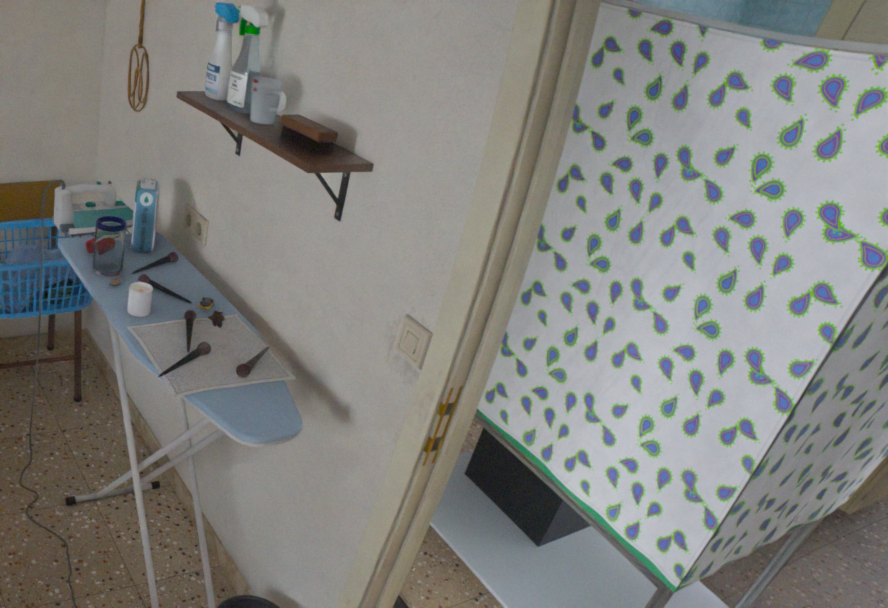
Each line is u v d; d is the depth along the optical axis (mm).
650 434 1386
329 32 1495
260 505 2047
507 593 1921
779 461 1166
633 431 1428
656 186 1310
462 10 1134
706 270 1225
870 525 2427
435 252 1296
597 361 1510
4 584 2221
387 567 1551
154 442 2752
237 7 1833
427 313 1336
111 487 2380
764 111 1068
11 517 2471
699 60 1169
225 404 1563
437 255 1292
